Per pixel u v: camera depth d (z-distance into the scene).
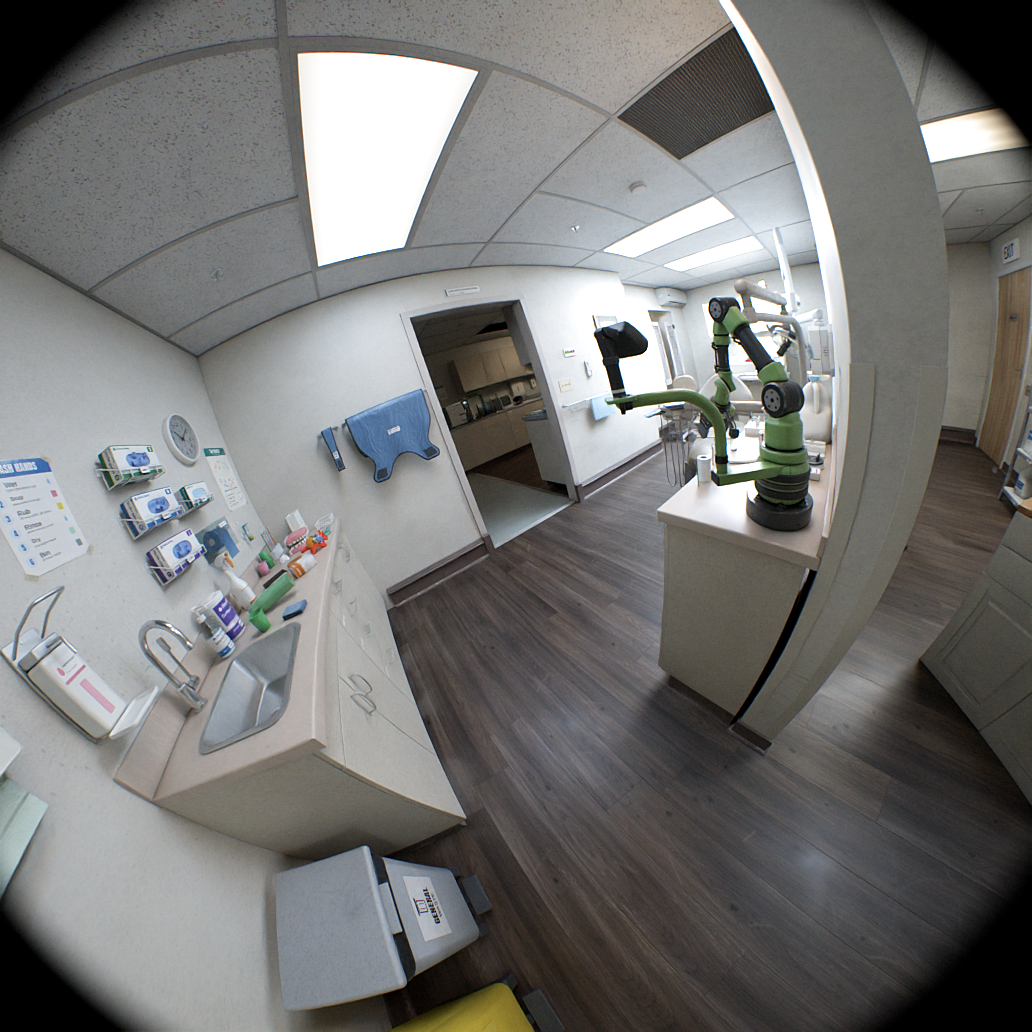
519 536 2.646
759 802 0.413
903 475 0.168
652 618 1.357
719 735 0.691
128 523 0.427
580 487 2.817
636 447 3.191
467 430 4.964
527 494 3.507
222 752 0.288
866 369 0.171
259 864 0.241
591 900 0.353
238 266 0.656
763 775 0.479
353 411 1.737
